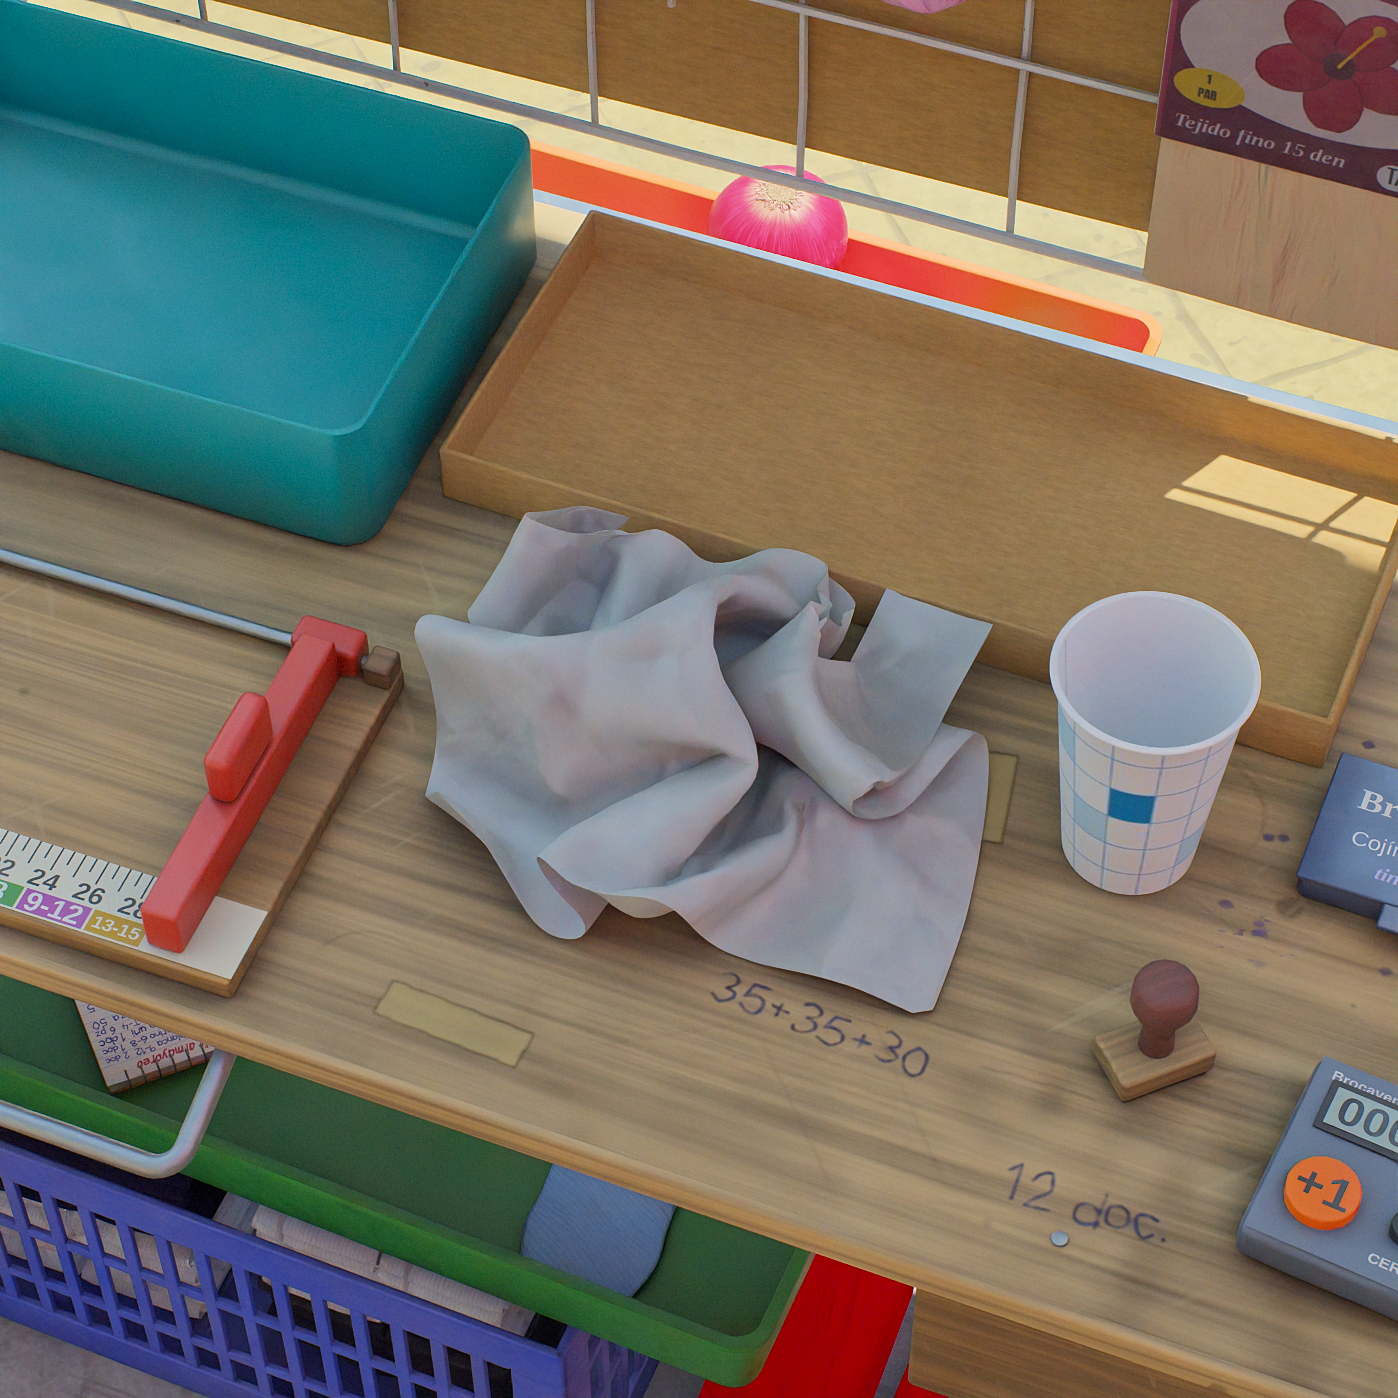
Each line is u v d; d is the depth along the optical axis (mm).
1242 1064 1304
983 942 1340
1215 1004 1321
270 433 1425
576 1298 1600
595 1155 1281
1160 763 1271
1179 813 1306
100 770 1380
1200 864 1364
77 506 1487
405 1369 1706
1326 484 1489
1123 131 1445
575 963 1334
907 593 1415
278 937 1343
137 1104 1713
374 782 1391
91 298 1564
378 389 1527
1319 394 2523
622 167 1968
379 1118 1707
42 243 1587
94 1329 1827
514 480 1462
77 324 1554
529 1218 1667
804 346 1543
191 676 1411
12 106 1641
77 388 1450
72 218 1598
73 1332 1839
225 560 1467
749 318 1555
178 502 1489
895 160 1507
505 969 1333
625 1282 1643
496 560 1467
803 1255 1593
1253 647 1431
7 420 1485
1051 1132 1285
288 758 1375
